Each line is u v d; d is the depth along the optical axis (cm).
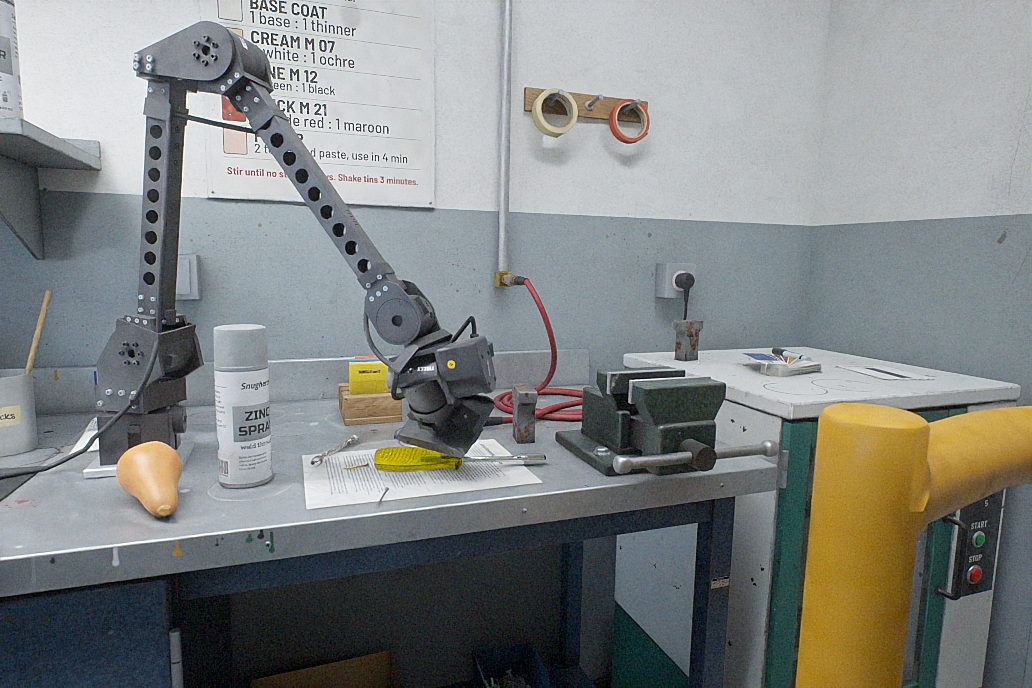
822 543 51.7
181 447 91.5
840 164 162.1
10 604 62.8
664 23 148.1
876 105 151.8
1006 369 125.9
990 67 127.2
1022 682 124.7
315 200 80.6
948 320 136.7
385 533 73.0
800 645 55.2
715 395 82.6
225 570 72.6
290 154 80.5
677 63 150.6
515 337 145.2
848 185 160.0
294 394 127.0
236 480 78.8
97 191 113.6
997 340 127.4
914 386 112.9
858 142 156.8
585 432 99.3
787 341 173.1
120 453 83.6
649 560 138.9
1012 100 123.5
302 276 127.5
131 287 117.3
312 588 136.3
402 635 144.9
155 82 79.3
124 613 66.5
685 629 126.7
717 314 163.9
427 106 130.9
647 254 154.4
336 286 130.0
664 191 153.8
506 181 136.0
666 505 86.4
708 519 96.1
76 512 71.1
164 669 68.6
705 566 98.0
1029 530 122.8
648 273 155.2
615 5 143.3
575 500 81.2
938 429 57.5
